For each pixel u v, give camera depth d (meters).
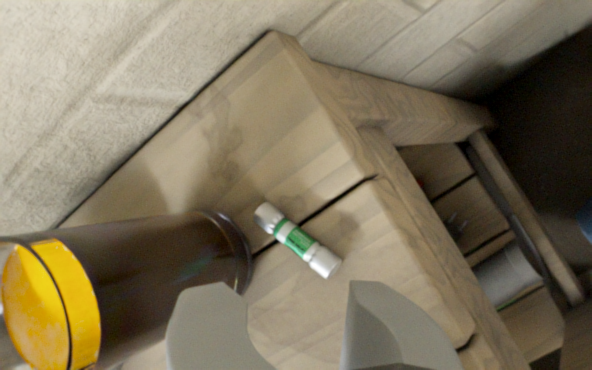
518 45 0.764
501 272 0.742
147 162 0.372
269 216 0.318
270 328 0.338
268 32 0.325
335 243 0.315
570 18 0.794
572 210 0.973
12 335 0.257
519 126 1.005
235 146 0.340
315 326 0.324
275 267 0.333
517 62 0.877
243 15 0.305
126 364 0.396
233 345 0.165
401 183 0.410
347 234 0.311
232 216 0.344
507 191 0.836
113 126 0.337
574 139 0.963
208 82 0.356
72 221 0.409
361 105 0.401
